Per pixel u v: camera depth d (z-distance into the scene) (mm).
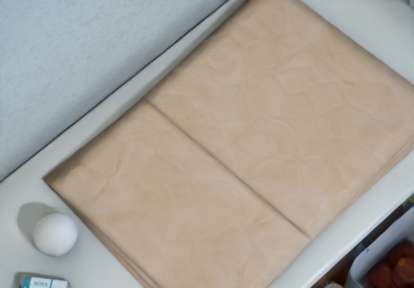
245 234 965
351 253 2376
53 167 1018
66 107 1003
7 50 848
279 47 1050
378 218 983
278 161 996
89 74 987
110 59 996
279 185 987
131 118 1021
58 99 978
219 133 1012
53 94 964
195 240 964
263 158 999
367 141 1002
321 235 977
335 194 980
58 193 996
